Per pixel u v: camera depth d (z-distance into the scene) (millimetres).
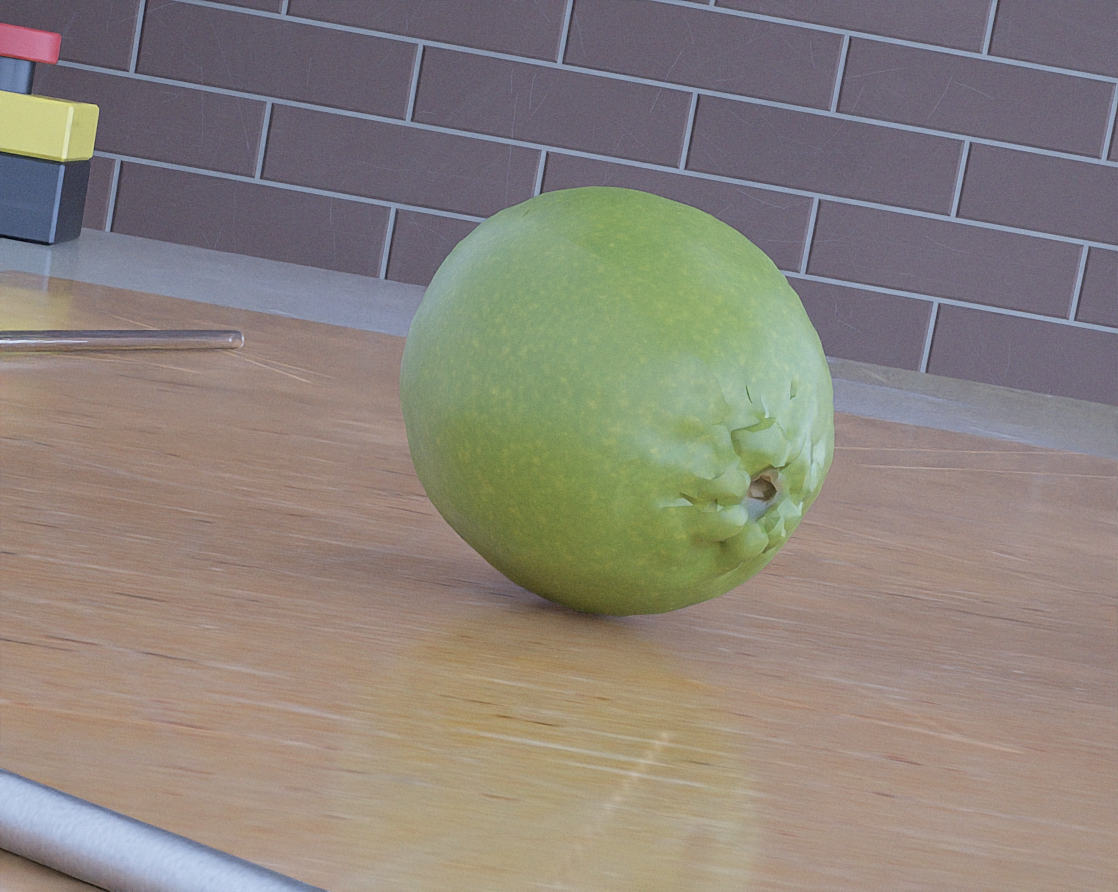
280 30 2013
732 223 2040
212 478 448
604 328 350
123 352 621
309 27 2013
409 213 2034
